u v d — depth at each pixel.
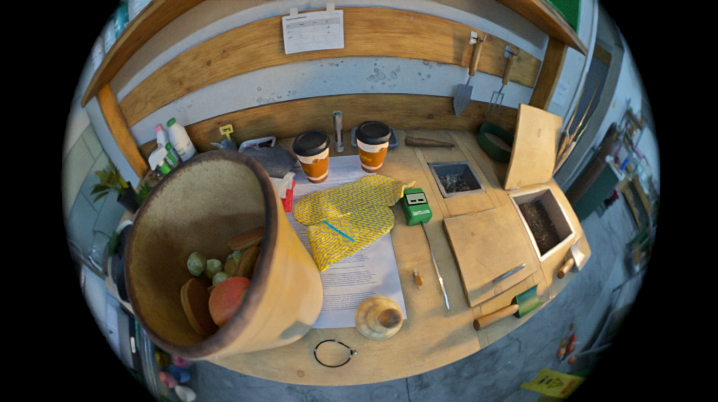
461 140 0.606
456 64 0.451
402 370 0.199
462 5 0.317
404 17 0.348
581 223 1.195
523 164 0.419
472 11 0.326
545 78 0.406
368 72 0.488
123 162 0.449
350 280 0.316
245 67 0.389
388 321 0.147
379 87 0.527
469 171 0.516
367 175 0.480
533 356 0.497
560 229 0.394
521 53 0.386
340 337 0.244
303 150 0.372
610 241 0.837
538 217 0.457
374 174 0.489
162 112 0.399
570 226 0.347
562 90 0.482
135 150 0.406
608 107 0.461
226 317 0.119
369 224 0.390
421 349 0.224
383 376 0.192
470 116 0.600
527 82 0.472
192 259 0.187
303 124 0.566
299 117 0.545
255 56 0.374
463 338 0.226
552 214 0.442
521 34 0.345
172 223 0.172
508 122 0.625
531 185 0.470
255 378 0.564
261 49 0.364
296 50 0.382
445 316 0.262
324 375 0.192
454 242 0.348
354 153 0.543
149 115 0.377
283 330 0.141
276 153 0.440
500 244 0.334
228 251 0.298
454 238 0.354
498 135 0.633
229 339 0.068
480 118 0.608
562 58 0.283
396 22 0.359
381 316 0.164
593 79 0.571
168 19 0.159
